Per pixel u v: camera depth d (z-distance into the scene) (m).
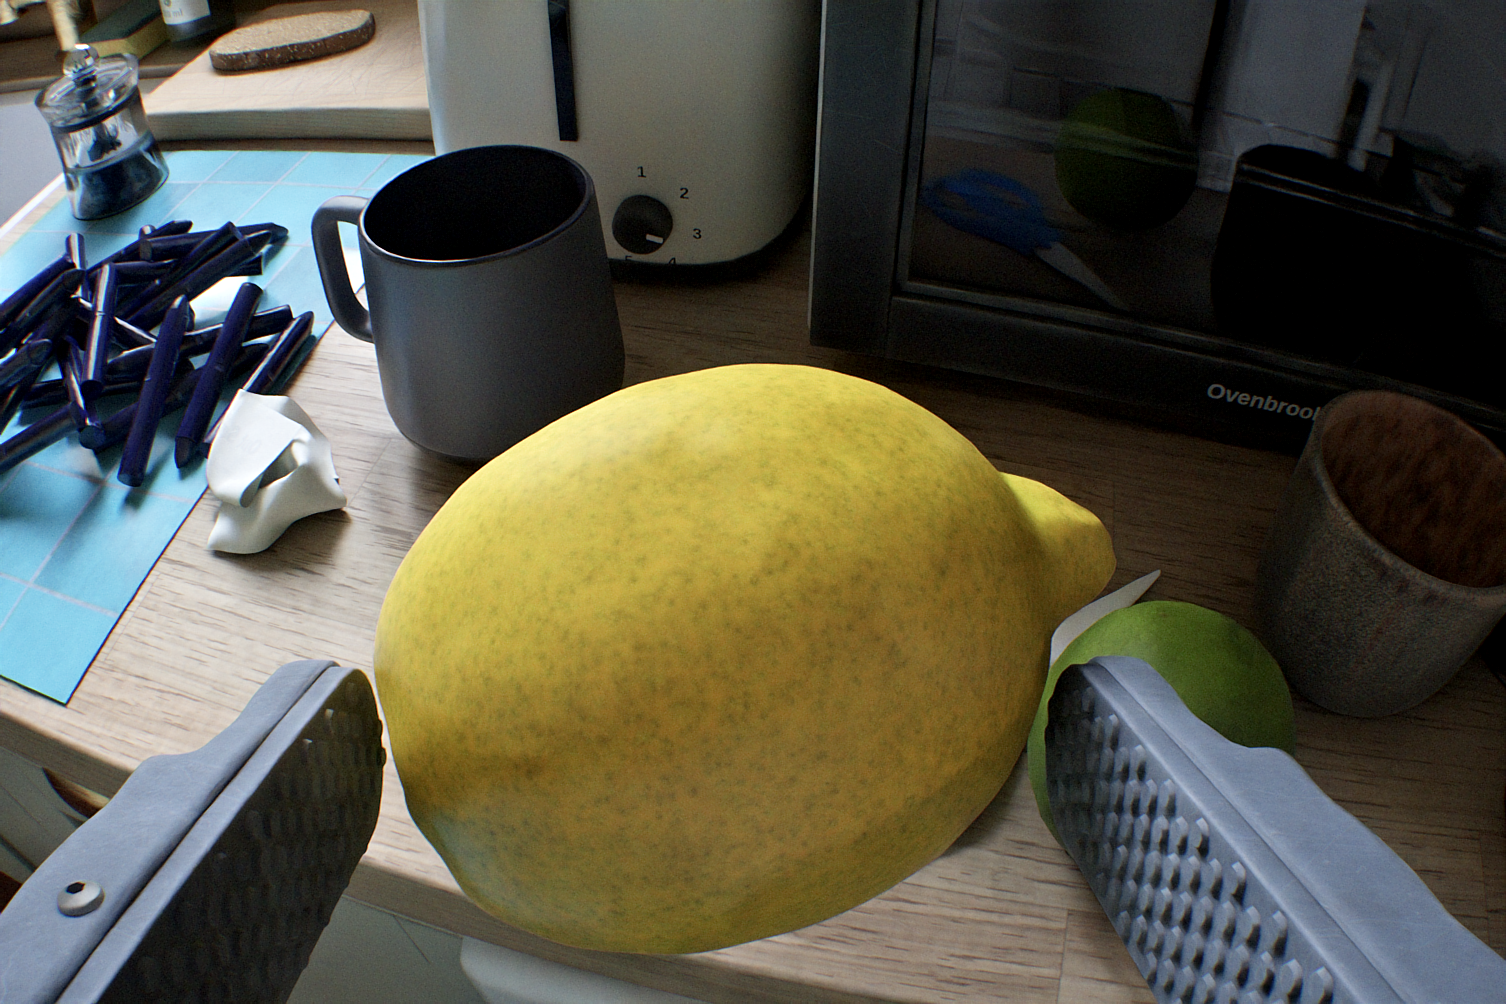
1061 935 0.259
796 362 0.416
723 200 0.414
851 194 0.338
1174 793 0.097
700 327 0.431
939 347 0.374
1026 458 0.381
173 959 0.071
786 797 0.108
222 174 0.539
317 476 0.349
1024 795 0.289
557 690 0.106
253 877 0.090
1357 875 0.075
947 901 0.267
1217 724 0.221
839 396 0.124
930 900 0.268
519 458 0.122
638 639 0.106
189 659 0.316
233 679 0.311
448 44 0.380
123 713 0.300
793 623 0.107
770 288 0.451
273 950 0.093
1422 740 0.295
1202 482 0.374
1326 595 0.268
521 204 0.368
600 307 0.343
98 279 0.404
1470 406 0.328
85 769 0.301
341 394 0.404
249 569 0.342
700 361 0.416
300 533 0.354
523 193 0.364
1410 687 0.267
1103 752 0.116
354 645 0.322
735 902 0.112
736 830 0.108
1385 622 0.254
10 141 0.728
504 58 0.377
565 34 0.363
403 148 0.548
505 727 0.108
